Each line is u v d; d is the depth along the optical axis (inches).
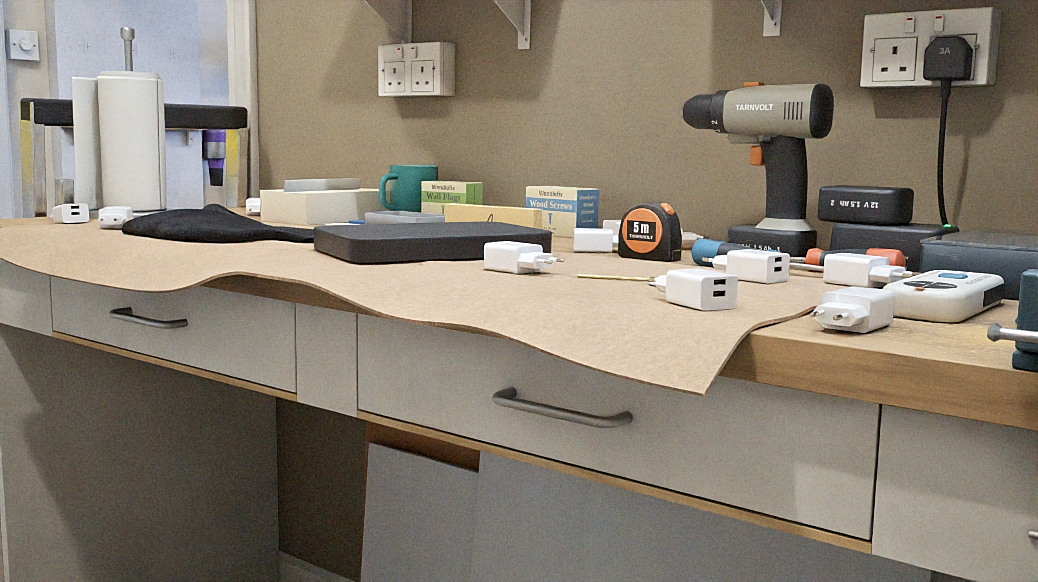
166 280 45.91
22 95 122.33
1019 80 46.55
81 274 49.84
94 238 53.14
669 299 34.14
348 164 75.22
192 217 52.87
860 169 51.54
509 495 65.33
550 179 63.79
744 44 54.73
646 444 34.58
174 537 76.60
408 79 68.42
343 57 74.33
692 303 33.01
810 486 31.01
